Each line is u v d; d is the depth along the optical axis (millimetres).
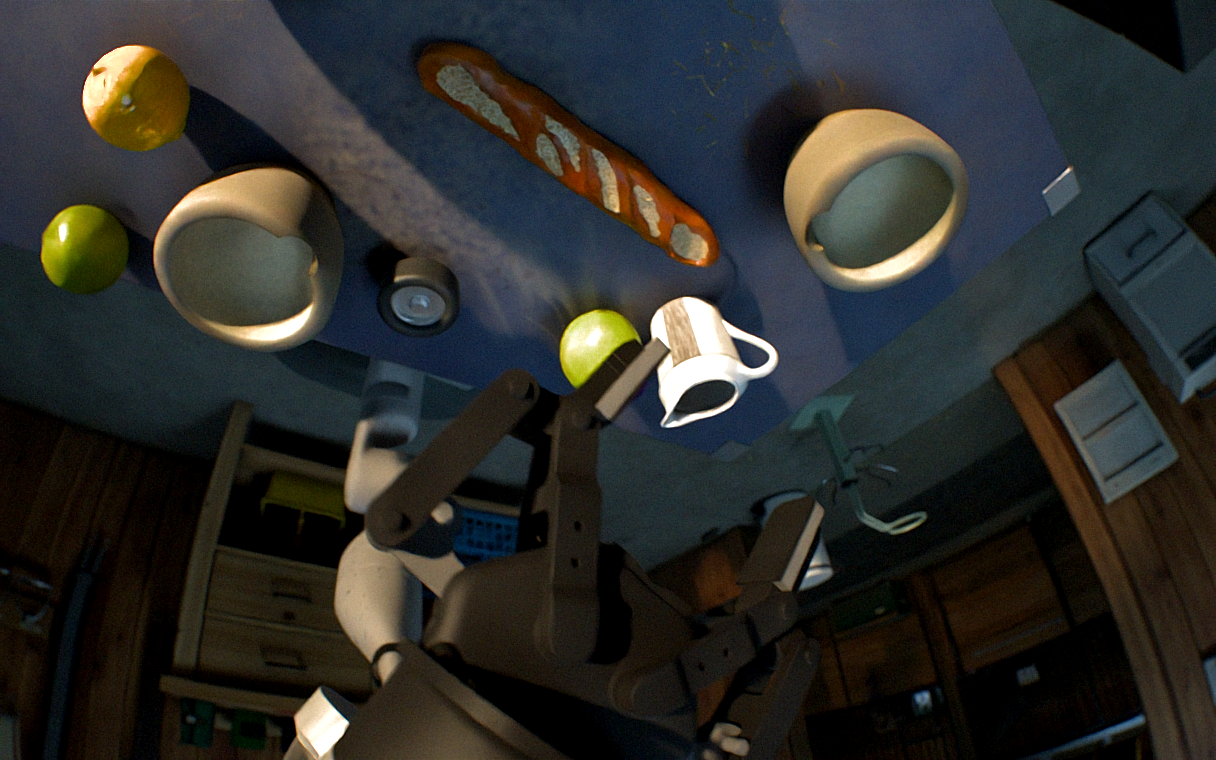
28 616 842
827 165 267
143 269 303
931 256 316
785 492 2344
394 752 82
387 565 464
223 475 1190
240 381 1271
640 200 318
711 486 2186
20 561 921
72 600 979
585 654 111
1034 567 3792
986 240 401
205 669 907
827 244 341
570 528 123
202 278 276
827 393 1714
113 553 1184
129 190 249
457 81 238
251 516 1587
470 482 1895
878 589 4736
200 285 275
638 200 318
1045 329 1566
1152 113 805
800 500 180
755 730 132
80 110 190
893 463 2308
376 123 268
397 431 704
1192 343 890
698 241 355
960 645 4145
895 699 4545
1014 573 3941
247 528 1554
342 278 359
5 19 117
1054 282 1355
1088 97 804
